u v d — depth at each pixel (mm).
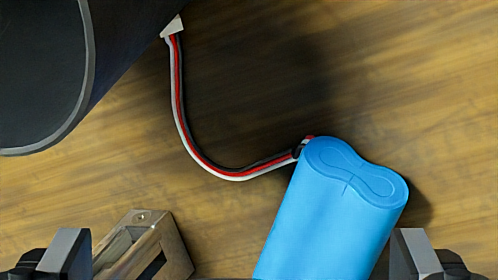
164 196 482
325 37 396
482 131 377
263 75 420
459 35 364
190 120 452
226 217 467
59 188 519
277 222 427
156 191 483
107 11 334
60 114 379
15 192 539
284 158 430
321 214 411
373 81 393
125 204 498
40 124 382
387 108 395
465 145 383
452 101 378
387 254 427
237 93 431
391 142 401
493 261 399
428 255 248
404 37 377
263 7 405
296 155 413
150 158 475
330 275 420
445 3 362
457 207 397
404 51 380
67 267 250
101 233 517
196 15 424
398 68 384
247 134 438
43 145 366
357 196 396
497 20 354
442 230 406
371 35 384
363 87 396
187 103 448
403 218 414
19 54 420
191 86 443
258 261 447
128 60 362
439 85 378
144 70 453
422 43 374
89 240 280
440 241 409
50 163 514
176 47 434
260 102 427
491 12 354
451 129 383
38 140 370
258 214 455
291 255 427
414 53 378
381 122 399
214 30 423
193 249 487
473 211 394
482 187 387
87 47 334
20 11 433
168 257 481
